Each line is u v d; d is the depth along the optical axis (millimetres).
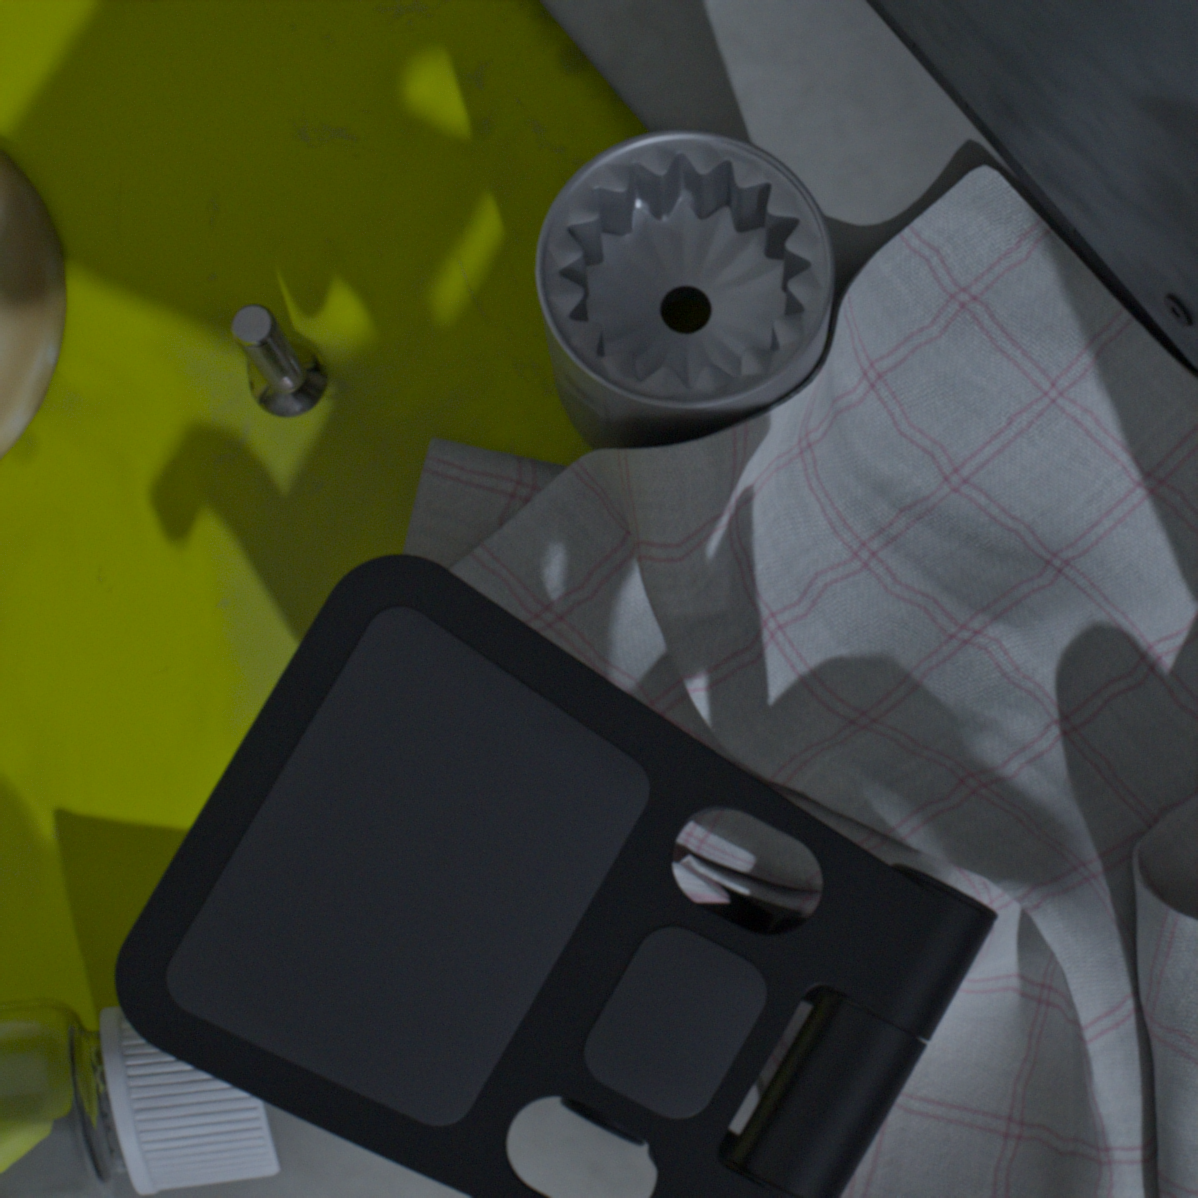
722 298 432
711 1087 312
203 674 433
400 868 322
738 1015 316
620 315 430
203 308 460
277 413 450
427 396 453
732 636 413
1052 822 403
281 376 439
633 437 423
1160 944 381
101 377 454
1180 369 443
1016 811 402
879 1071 314
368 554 441
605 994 317
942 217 466
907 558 436
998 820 398
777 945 320
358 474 447
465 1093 311
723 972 318
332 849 323
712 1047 314
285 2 483
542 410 453
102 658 433
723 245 436
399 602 336
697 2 485
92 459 448
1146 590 440
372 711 330
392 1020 315
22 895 418
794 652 420
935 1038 406
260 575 440
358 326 459
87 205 466
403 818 325
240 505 445
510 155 472
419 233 466
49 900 418
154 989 316
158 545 441
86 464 448
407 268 463
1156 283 405
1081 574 439
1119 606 436
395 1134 309
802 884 386
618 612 429
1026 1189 387
